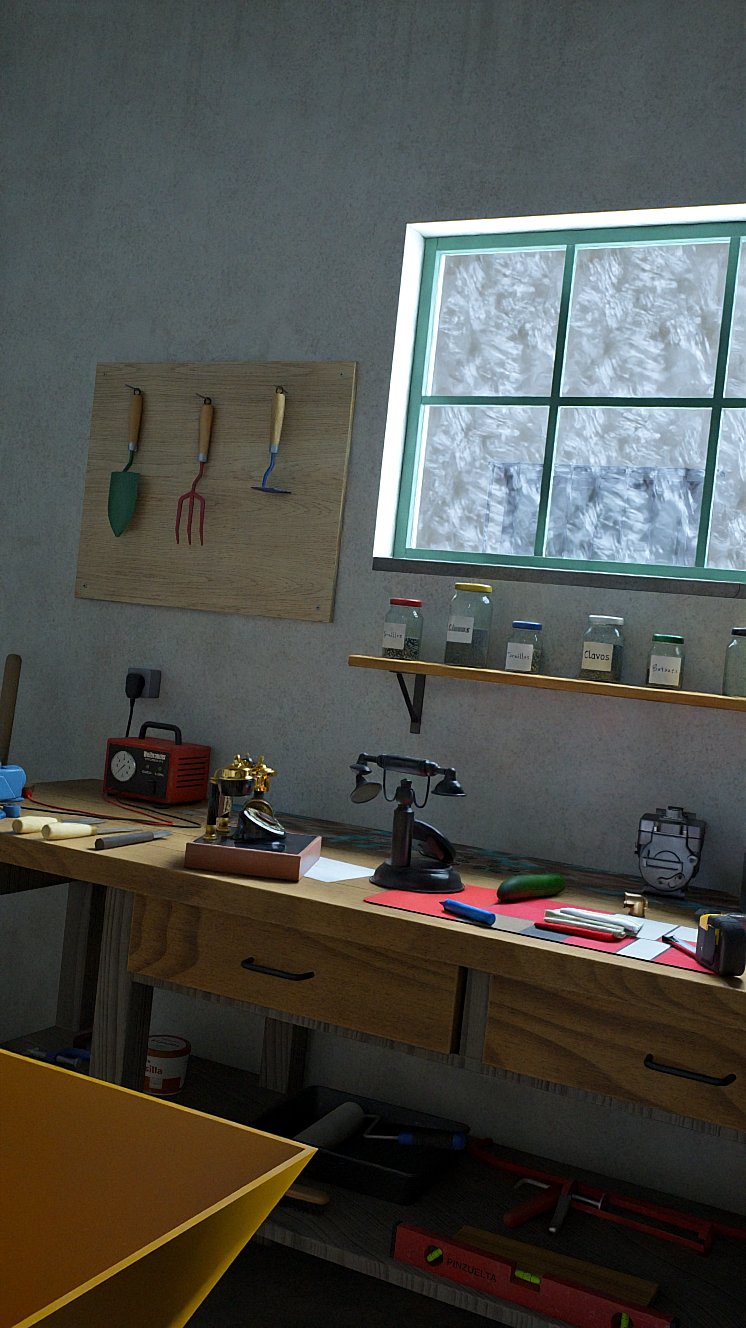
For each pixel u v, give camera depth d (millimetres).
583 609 2540
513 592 2607
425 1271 1989
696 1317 1934
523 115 2620
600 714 2519
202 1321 2387
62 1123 614
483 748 2629
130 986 2169
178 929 2098
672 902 2231
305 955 1990
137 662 3030
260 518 2863
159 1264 476
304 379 2820
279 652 2854
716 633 2421
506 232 2722
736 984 1696
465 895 2094
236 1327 2378
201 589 2931
